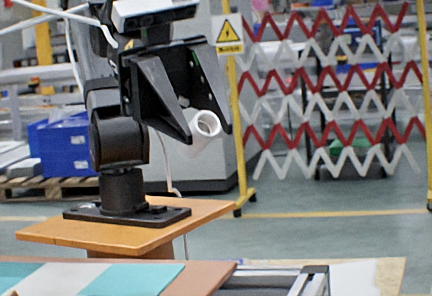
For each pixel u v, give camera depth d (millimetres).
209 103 821
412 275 3191
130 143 1089
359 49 4199
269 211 4444
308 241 3820
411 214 4071
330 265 2523
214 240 4000
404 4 4084
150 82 792
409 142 5981
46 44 10887
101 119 1094
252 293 900
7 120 7876
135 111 835
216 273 885
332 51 4243
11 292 712
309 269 890
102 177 1117
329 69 4257
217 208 1148
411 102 6110
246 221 4289
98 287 865
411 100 6107
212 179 4932
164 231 1055
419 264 3310
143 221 1083
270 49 6983
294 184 5023
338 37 4209
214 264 917
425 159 5334
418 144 5869
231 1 5166
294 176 5247
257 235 4011
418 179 4799
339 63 6134
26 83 7033
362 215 4161
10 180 5408
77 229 1105
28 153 6165
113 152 1086
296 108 4350
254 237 3982
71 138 5172
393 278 2343
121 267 929
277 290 890
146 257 1103
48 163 5260
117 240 1033
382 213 4151
